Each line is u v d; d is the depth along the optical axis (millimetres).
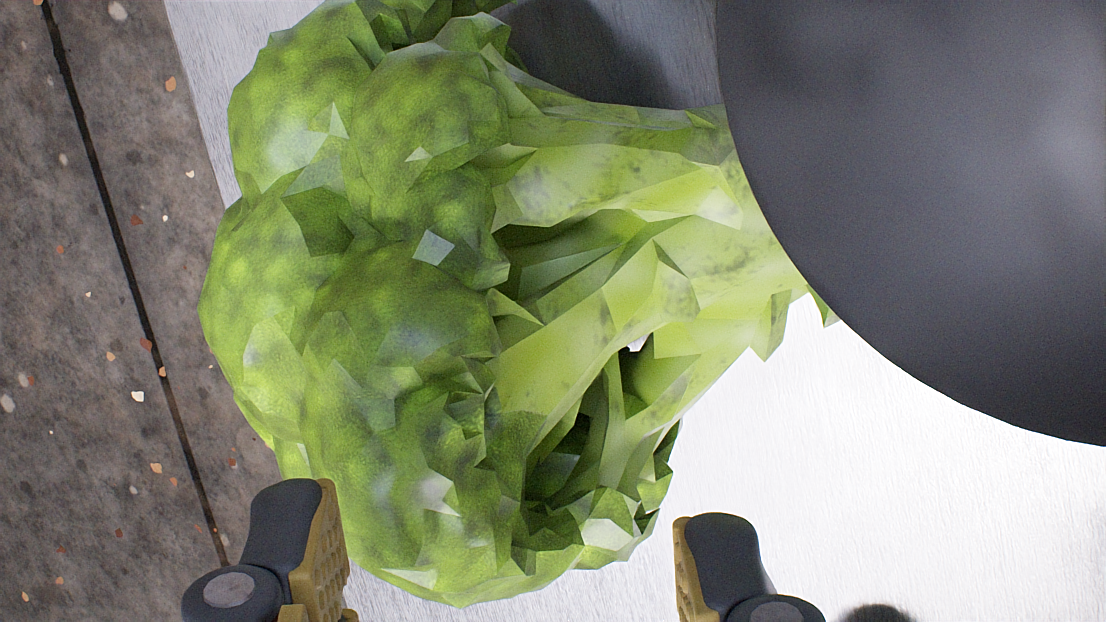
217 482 1628
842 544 412
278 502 247
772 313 332
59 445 1713
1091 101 123
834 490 408
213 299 304
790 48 132
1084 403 132
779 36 132
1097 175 125
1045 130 125
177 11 444
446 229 287
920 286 135
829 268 138
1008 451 383
